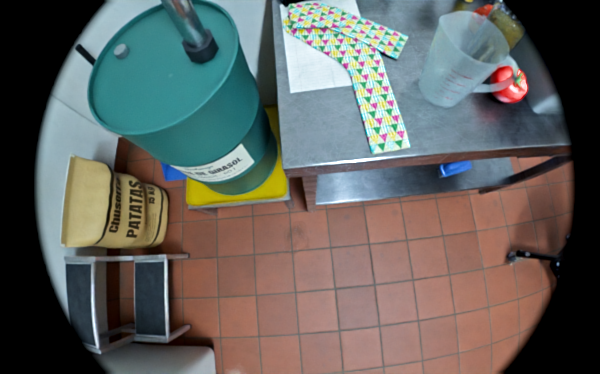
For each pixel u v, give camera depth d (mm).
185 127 472
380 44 468
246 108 601
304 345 1096
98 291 1040
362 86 447
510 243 1161
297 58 474
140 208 1032
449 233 1193
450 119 429
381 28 481
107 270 1125
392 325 1100
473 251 1164
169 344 1113
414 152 416
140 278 988
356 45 471
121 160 1321
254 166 825
